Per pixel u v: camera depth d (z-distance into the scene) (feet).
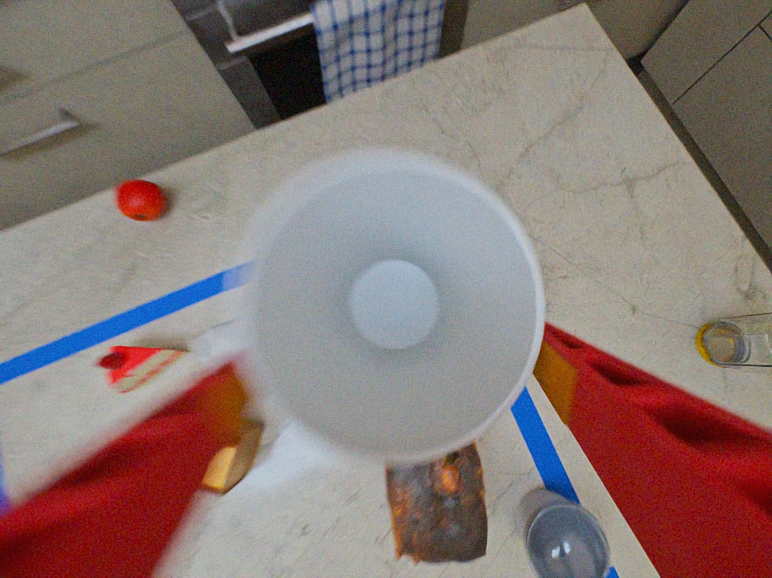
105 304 1.705
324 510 1.454
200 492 0.207
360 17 1.969
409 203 0.339
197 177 1.824
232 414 0.246
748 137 3.221
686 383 1.474
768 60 2.879
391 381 0.425
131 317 1.682
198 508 0.204
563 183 1.696
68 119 2.093
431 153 1.772
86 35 1.792
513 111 1.795
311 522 1.447
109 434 0.194
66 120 2.075
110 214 1.808
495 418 0.254
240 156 1.835
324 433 0.267
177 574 1.436
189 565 1.440
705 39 3.250
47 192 2.614
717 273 1.562
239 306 0.265
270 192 1.780
